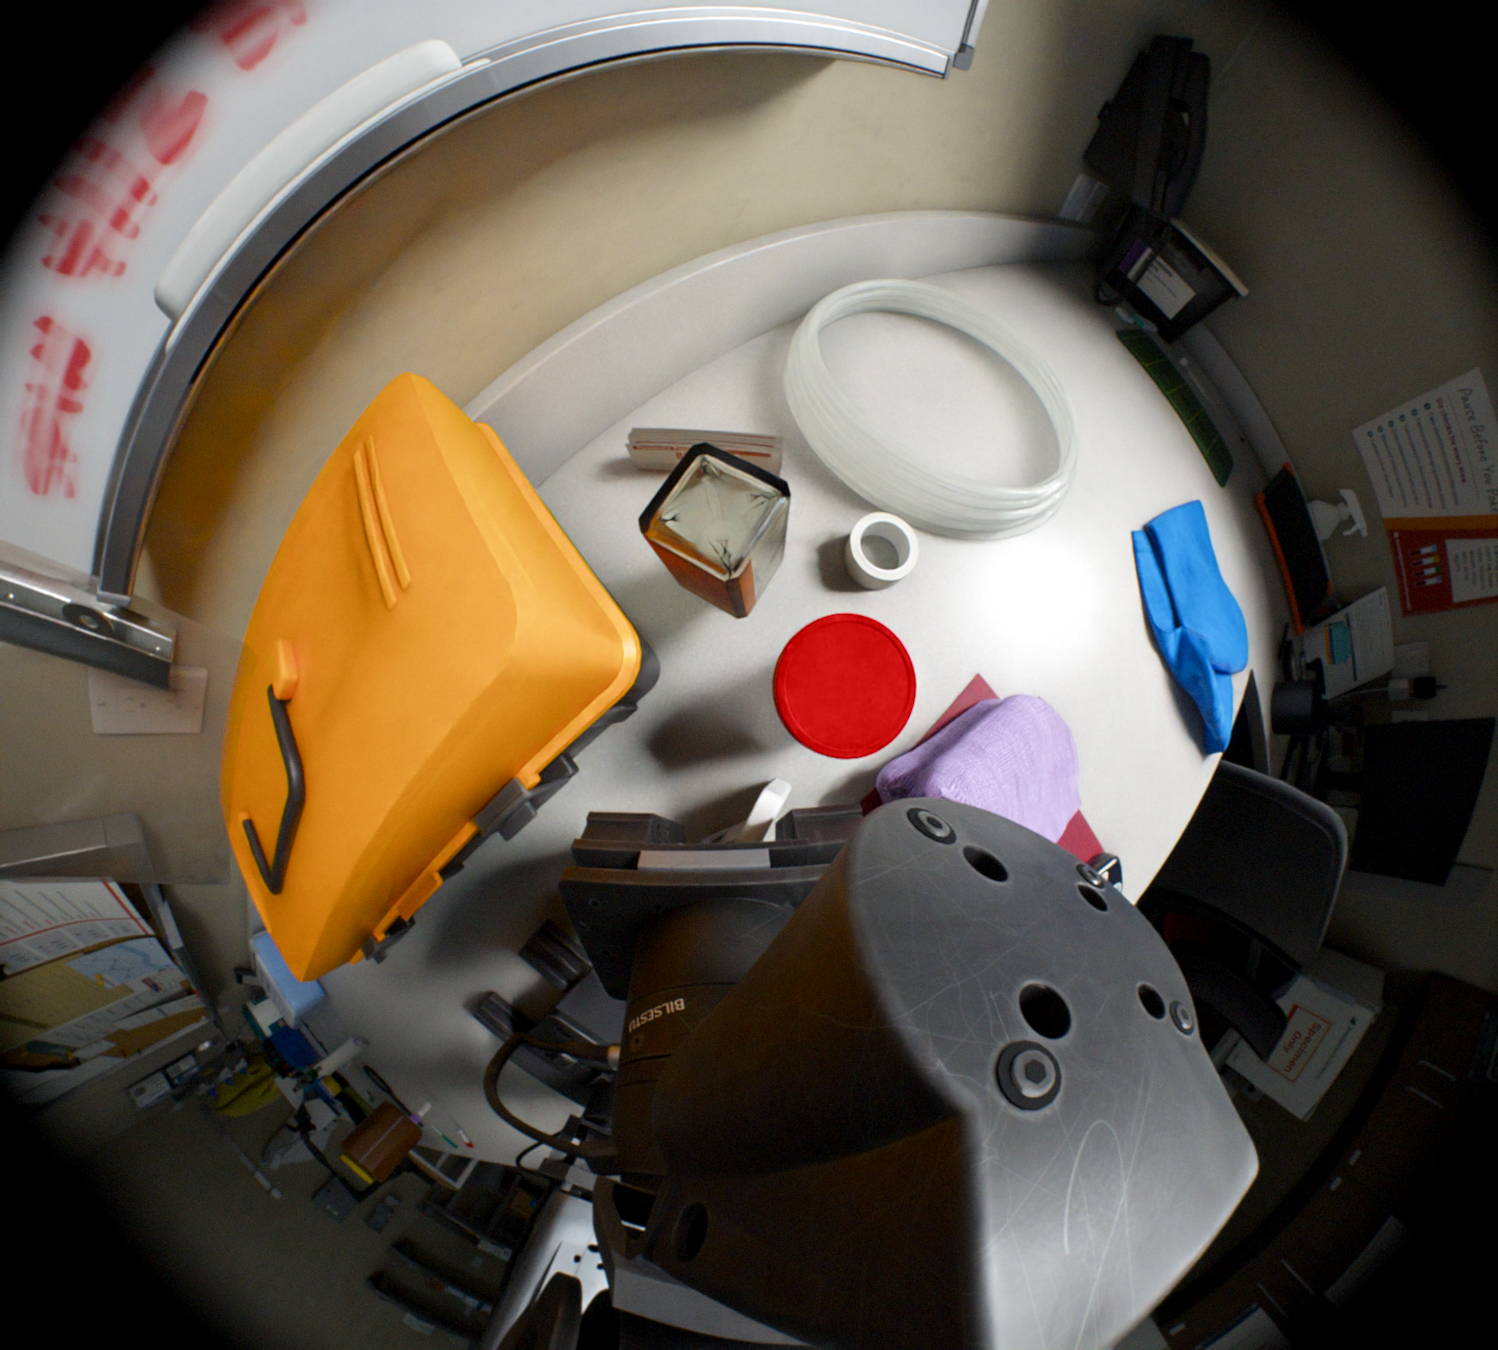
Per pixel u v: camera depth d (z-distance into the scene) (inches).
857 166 4.91
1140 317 10.84
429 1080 9.69
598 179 3.29
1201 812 13.47
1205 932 21.92
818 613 10.63
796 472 10.84
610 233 5.13
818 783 10.42
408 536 3.66
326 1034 9.60
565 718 6.12
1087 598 10.52
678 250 6.73
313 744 3.66
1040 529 10.65
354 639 3.74
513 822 6.37
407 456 3.82
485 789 5.79
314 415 3.41
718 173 4.39
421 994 10.13
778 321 10.83
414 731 3.66
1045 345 11.08
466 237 2.90
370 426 3.82
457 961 10.25
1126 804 10.14
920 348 11.05
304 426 3.34
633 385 10.02
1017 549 10.63
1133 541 10.50
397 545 3.61
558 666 4.55
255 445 2.26
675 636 10.67
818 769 10.44
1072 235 8.45
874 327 11.12
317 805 3.52
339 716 3.58
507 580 3.79
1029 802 8.28
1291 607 9.79
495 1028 8.98
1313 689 6.48
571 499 10.93
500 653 3.73
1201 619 9.40
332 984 10.05
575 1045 3.63
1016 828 2.21
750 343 11.13
